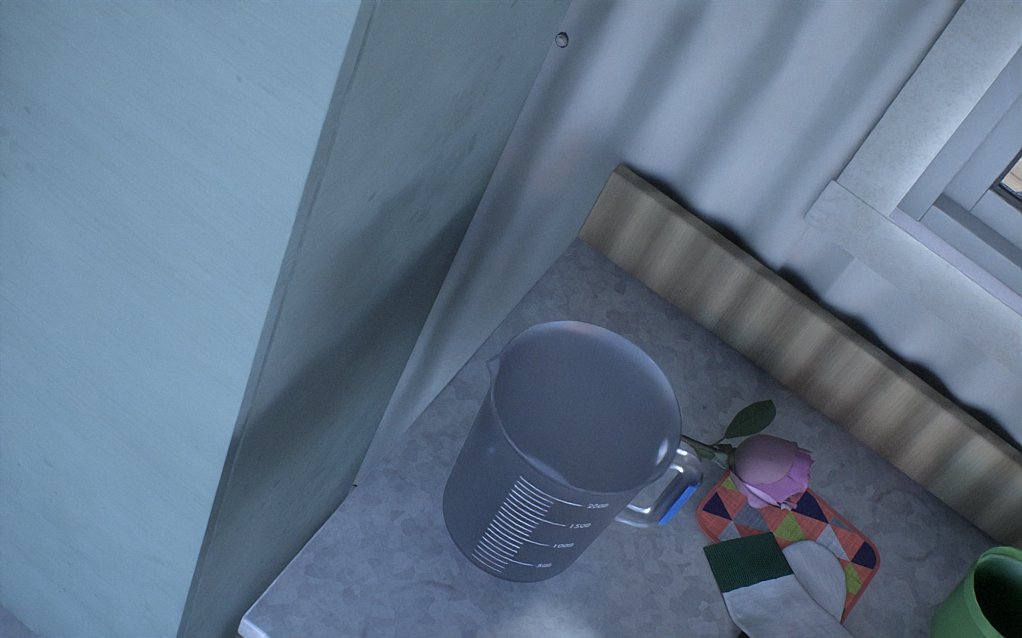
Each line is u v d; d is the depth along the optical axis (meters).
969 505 1.293
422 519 1.129
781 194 1.244
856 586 1.218
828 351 1.276
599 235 1.347
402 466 1.153
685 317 1.347
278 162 0.903
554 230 1.443
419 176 1.149
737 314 1.311
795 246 1.278
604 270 1.351
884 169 1.158
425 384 1.701
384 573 1.090
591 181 1.369
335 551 1.088
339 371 1.362
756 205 1.278
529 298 1.301
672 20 1.206
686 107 1.248
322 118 0.854
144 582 1.449
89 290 1.138
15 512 1.539
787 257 1.291
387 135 0.989
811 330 1.272
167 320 1.098
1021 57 1.047
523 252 1.481
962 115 1.085
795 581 1.194
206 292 1.042
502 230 1.463
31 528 1.540
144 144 0.972
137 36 0.904
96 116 0.984
